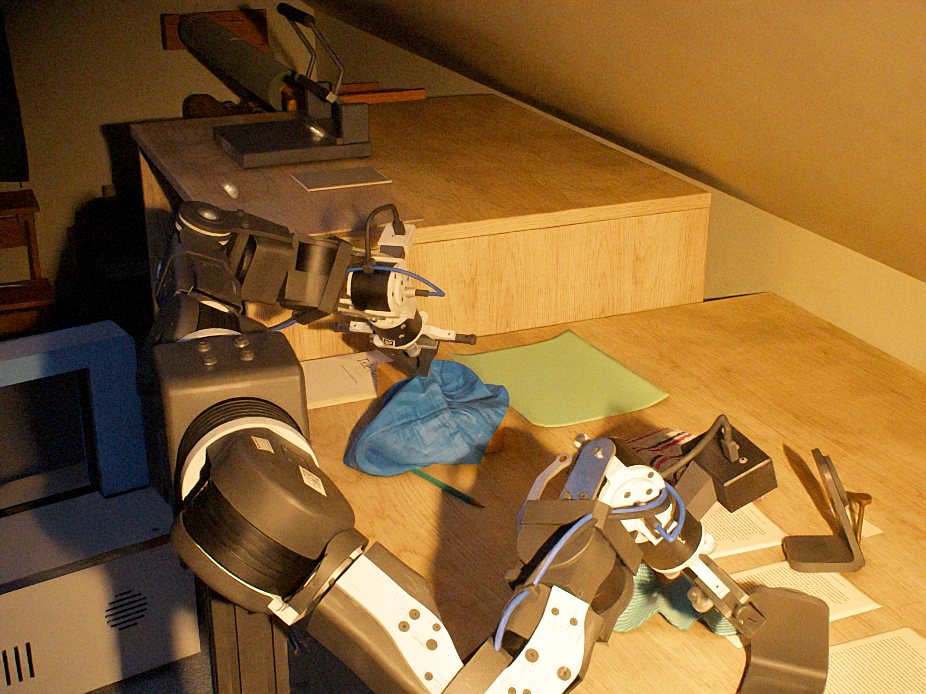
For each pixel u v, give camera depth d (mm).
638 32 1307
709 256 2468
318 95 2574
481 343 2045
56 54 4310
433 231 2035
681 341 2051
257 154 2342
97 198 4268
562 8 1437
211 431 980
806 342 2046
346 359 1961
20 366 2576
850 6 798
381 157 2433
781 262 2261
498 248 2089
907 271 1929
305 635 1839
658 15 1167
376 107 2838
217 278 1293
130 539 2604
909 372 1937
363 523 1531
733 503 1051
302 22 2333
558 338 2051
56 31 4285
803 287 2213
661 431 1653
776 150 1531
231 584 904
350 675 1635
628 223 2165
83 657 2607
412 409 1647
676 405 1832
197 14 3910
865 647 1298
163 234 2782
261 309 1970
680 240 2216
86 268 4326
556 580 940
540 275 2135
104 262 4342
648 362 1974
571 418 1793
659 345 2036
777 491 1601
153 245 2782
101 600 2590
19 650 2523
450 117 2745
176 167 2368
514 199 2171
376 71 4064
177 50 4453
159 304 1321
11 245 4391
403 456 1632
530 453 1696
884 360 1979
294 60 4618
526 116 2753
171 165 2381
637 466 1004
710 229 2452
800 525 1525
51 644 2558
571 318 2187
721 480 1044
